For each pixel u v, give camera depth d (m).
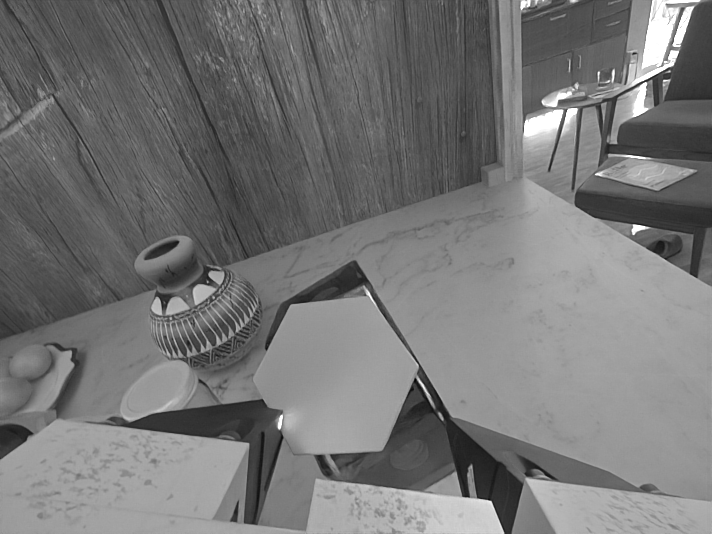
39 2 0.562
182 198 0.754
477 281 0.585
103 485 0.066
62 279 0.799
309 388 0.123
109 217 0.748
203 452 0.077
